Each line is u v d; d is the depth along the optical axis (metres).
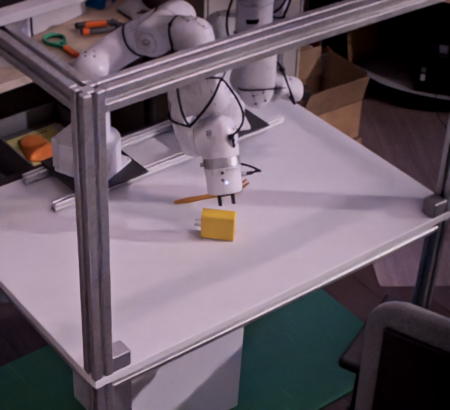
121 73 1.630
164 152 2.528
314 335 2.753
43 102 3.650
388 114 4.012
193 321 2.076
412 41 4.266
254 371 2.663
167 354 2.033
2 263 2.231
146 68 1.645
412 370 1.697
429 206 2.299
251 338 2.753
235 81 2.308
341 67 3.499
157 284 2.163
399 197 2.368
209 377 2.446
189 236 2.279
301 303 2.849
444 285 3.242
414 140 3.869
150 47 2.114
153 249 2.249
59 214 2.353
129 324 2.076
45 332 2.080
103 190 1.705
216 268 2.196
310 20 1.760
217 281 2.164
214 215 2.231
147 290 2.150
